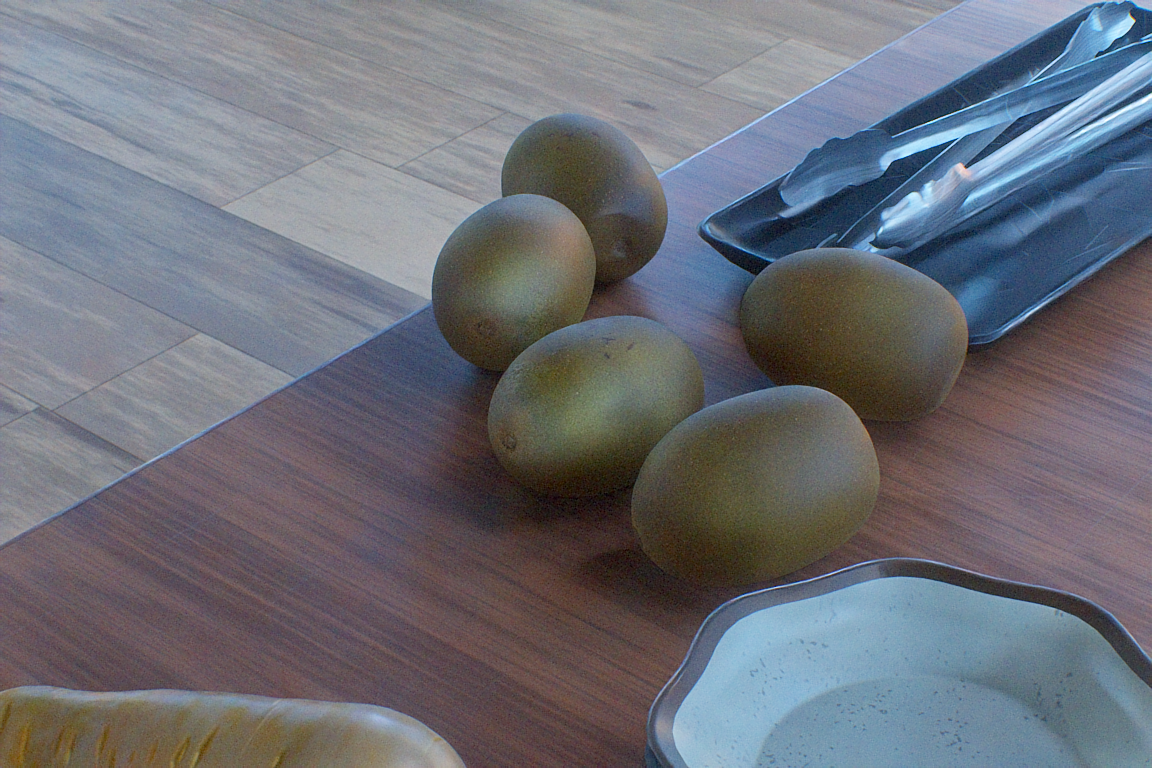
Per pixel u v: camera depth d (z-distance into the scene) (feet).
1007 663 1.813
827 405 2.059
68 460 6.692
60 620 2.089
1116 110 2.873
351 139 8.421
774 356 2.282
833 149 2.615
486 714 1.965
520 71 8.883
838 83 3.008
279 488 2.258
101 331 7.306
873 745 1.762
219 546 2.179
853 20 9.213
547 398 2.124
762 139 2.876
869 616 1.845
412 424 2.348
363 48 9.103
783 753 1.757
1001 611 1.826
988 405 2.351
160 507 2.236
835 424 2.046
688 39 9.097
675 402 2.177
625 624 2.064
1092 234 2.606
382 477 2.269
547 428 2.120
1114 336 2.458
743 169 2.808
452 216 7.898
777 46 9.019
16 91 8.845
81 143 8.449
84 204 8.042
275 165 8.259
